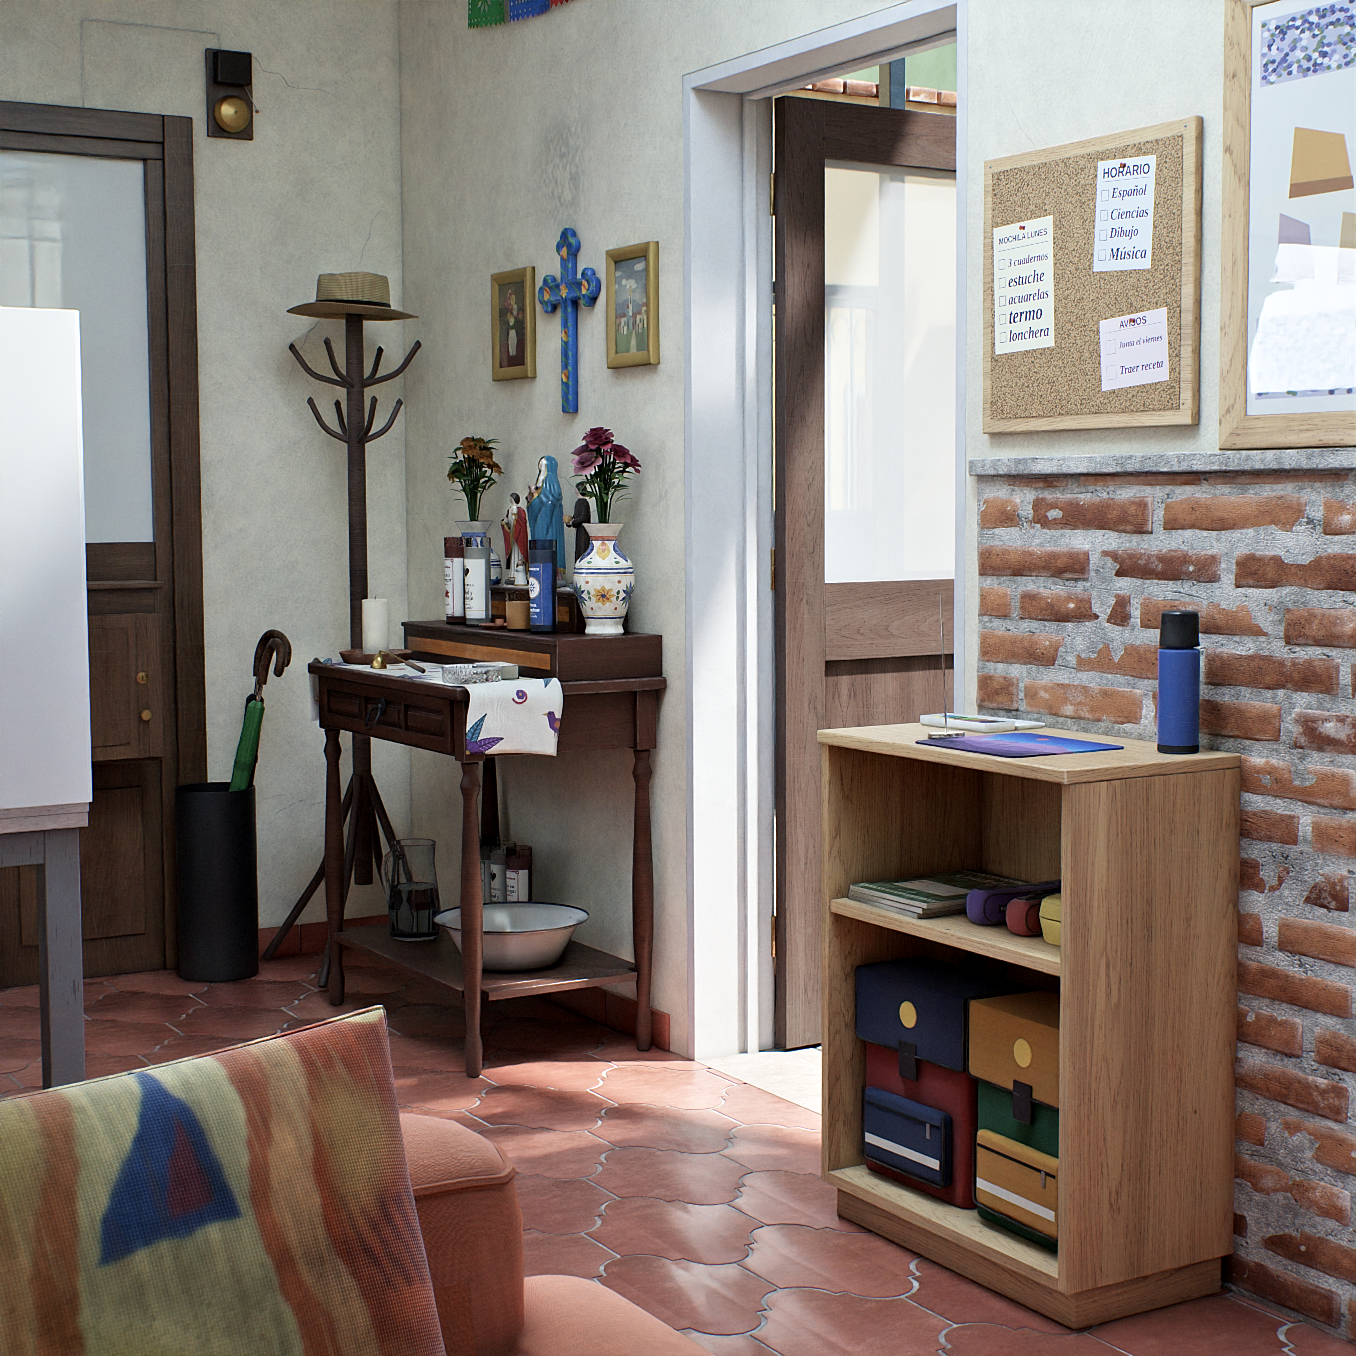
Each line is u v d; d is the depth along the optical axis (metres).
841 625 4.710
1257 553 3.166
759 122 4.564
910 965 3.617
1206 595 3.260
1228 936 3.224
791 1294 3.279
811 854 4.706
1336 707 3.051
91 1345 1.121
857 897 3.562
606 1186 3.797
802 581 4.645
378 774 5.829
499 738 4.419
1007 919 3.286
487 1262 1.436
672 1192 3.763
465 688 4.414
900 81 5.577
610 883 4.925
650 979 4.716
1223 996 3.227
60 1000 2.807
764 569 4.645
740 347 4.577
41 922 2.812
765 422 4.622
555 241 5.012
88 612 5.253
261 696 5.465
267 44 5.537
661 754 4.699
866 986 3.587
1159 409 3.307
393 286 5.758
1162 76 3.296
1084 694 3.502
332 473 5.704
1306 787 3.104
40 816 2.768
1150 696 3.375
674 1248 3.482
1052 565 3.554
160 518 5.476
